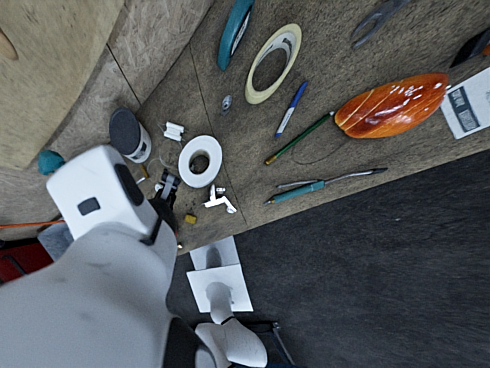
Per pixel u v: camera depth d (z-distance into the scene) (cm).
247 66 42.8
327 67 39.9
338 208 111.4
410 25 37.4
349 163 42.6
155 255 8.7
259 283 144.0
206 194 54.4
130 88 46.7
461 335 120.1
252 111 44.4
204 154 49.4
